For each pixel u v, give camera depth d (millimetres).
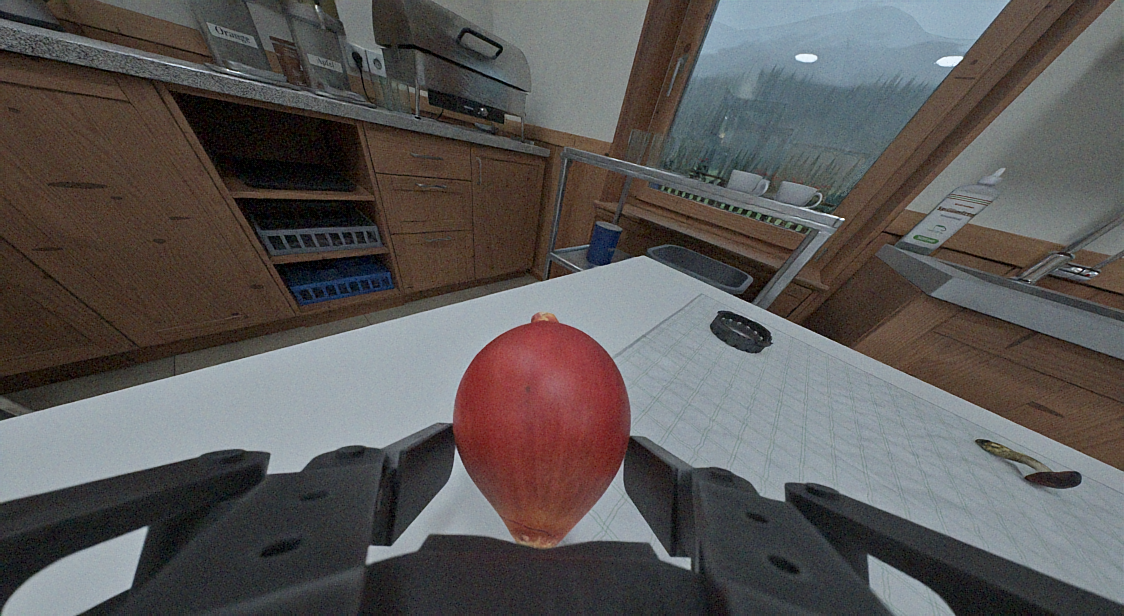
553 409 68
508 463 67
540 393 69
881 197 973
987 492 270
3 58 511
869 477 254
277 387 204
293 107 790
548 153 1502
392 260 1246
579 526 170
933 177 730
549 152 1503
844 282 927
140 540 128
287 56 1005
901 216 787
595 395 74
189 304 869
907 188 830
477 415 72
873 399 369
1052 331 377
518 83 1213
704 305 518
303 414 192
